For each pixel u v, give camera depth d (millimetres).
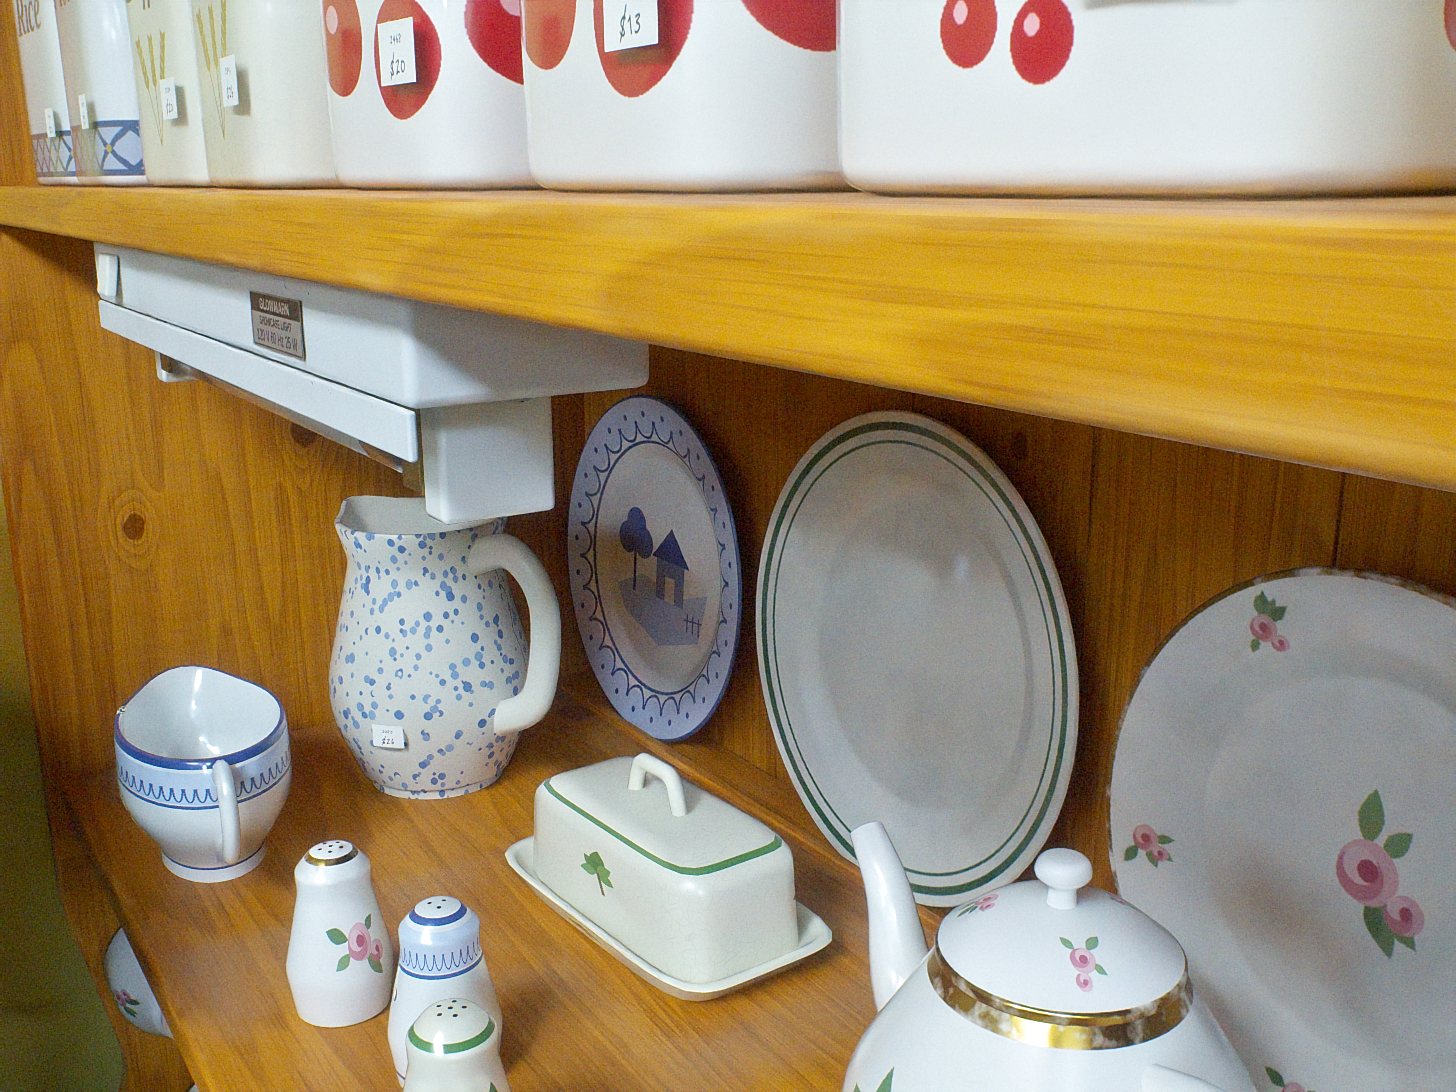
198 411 910
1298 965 567
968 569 708
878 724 780
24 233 837
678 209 191
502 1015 648
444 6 312
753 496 880
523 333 340
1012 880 682
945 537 721
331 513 970
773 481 859
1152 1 158
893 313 156
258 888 766
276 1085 600
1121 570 636
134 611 914
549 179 278
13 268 837
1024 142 176
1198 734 593
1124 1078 430
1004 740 697
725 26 227
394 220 278
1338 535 543
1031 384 140
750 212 177
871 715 784
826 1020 642
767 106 232
